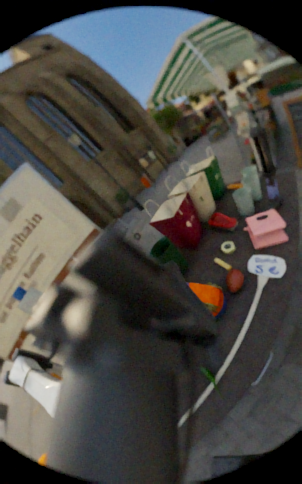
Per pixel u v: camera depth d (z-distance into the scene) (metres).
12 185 1.194
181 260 0.533
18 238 1.330
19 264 1.363
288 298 0.223
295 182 0.357
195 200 0.578
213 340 0.059
